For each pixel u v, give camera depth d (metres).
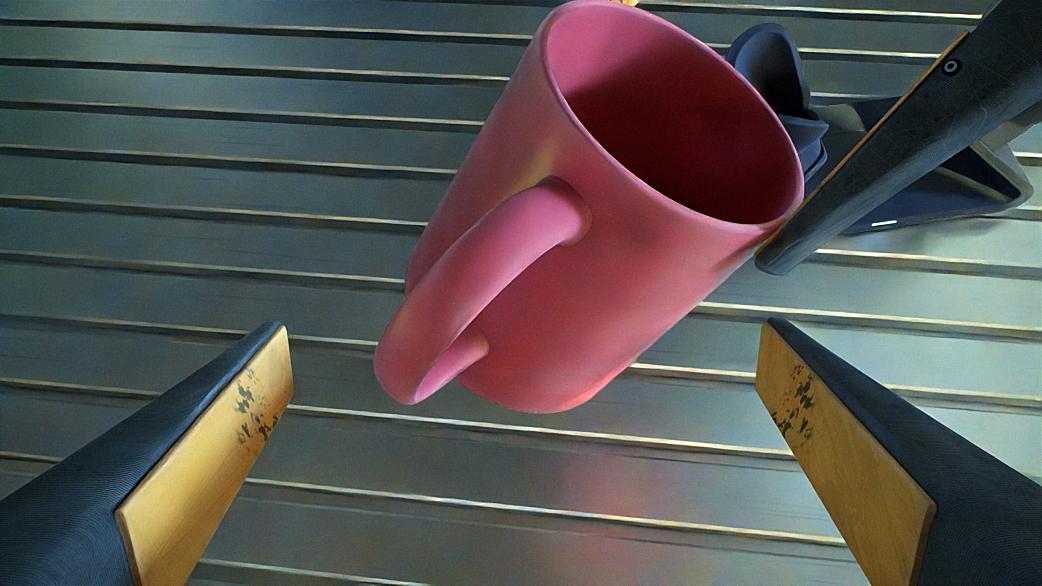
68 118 0.498
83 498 0.088
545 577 0.343
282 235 0.443
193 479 0.106
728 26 0.510
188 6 0.546
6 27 0.545
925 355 0.387
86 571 0.081
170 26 0.542
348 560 0.351
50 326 0.434
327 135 0.479
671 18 0.517
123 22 0.544
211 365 0.126
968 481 0.090
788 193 0.192
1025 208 0.430
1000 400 0.380
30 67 0.523
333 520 0.360
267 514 0.363
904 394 0.386
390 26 0.526
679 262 0.172
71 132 0.491
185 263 0.437
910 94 0.157
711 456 0.379
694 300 0.194
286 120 0.497
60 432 0.389
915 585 0.091
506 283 0.152
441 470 0.370
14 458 0.391
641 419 0.378
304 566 0.350
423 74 0.502
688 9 0.527
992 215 0.439
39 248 0.447
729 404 0.379
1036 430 0.365
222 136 0.483
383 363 0.172
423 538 0.354
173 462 0.100
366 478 0.370
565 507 0.358
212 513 0.112
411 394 0.177
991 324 0.394
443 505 0.371
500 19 0.524
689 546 0.347
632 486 0.362
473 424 0.382
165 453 0.101
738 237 0.167
